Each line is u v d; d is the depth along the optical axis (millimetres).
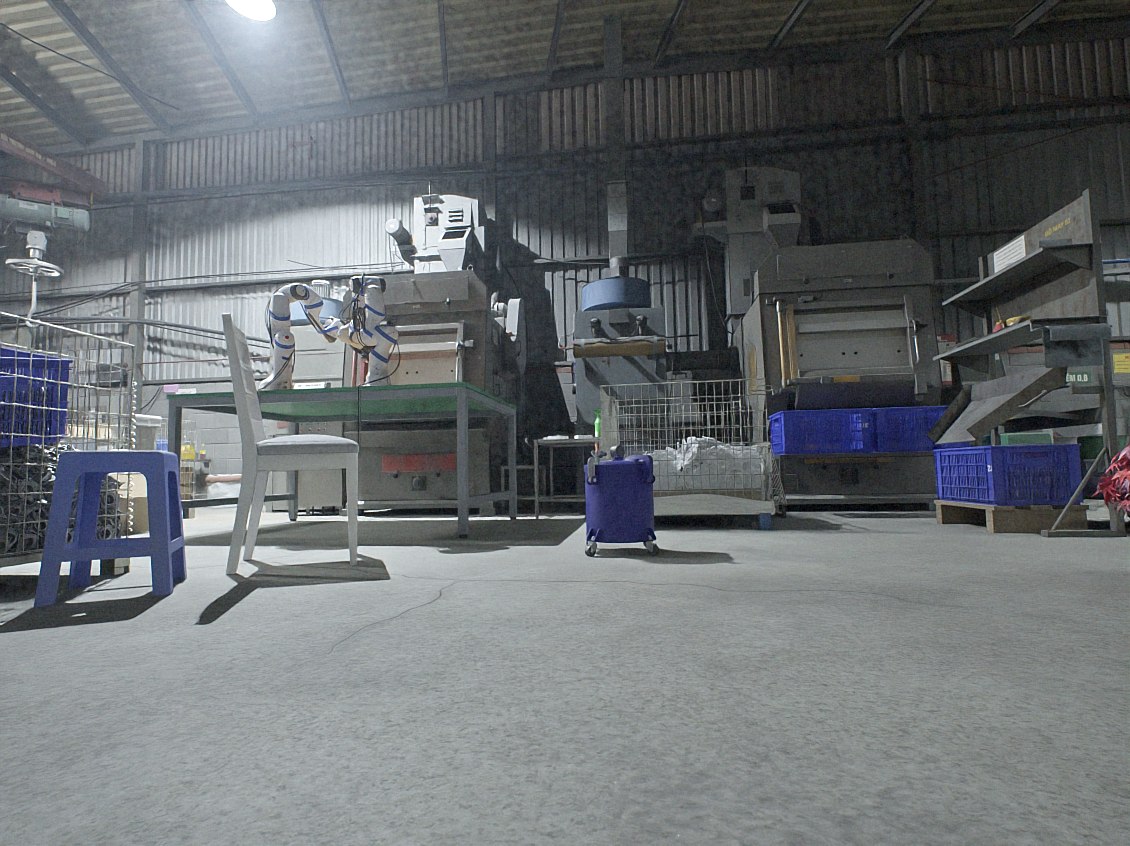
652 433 5495
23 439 2059
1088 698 887
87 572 1989
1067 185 6560
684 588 1764
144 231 8022
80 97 7449
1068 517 2966
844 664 1060
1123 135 6514
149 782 694
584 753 744
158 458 1856
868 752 733
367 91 7638
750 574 1975
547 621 1405
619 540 2443
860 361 4561
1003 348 3568
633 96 7358
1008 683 953
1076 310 3023
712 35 6850
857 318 4622
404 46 6847
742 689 949
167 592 1814
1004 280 3397
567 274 7321
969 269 6649
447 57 7090
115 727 850
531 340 7328
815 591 1685
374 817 614
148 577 2149
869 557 2292
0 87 7232
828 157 6946
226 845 572
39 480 2006
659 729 809
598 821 599
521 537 3235
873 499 4604
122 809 638
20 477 2025
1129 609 1413
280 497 4565
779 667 1050
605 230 7267
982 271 3785
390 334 3508
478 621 1418
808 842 559
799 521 3870
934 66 6848
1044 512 2981
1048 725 798
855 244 4660
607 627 1341
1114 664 1033
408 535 3457
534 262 7261
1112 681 953
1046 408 6345
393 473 5204
